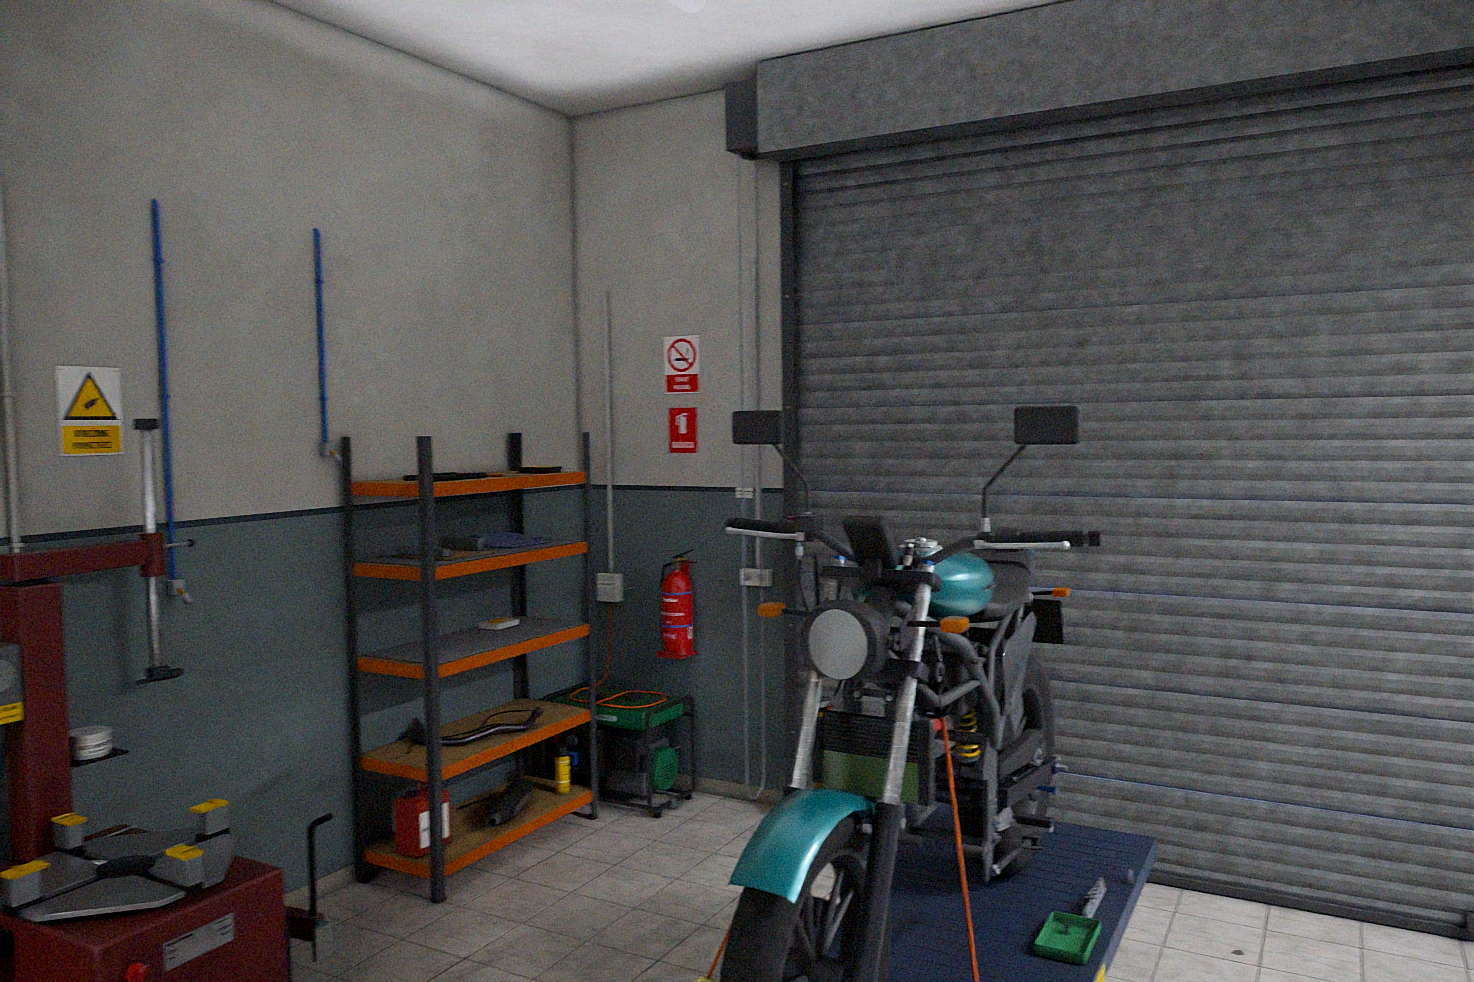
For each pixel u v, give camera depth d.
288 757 4.157
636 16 4.221
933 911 2.873
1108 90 4.042
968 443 4.640
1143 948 3.793
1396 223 3.861
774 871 1.781
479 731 4.583
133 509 3.606
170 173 3.698
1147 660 4.317
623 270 5.501
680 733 5.501
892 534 4.817
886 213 4.785
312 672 4.247
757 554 5.206
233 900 2.956
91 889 2.869
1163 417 4.255
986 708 2.500
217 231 3.856
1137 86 3.993
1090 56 4.066
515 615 5.258
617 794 5.443
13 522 3.262
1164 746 4.299
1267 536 4.092
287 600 4.140
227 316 3.897
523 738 4.652
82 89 3.437
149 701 3.667
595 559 5.694
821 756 2.239
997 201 4.547
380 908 4.192
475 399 5.018
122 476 3.572
